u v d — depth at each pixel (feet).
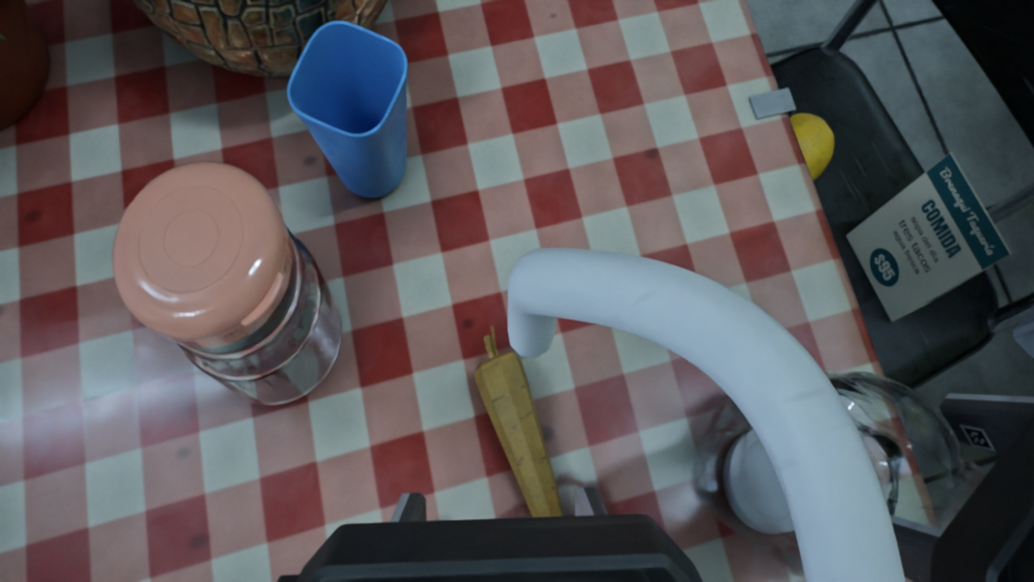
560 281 0.244
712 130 1.766
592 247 1.652
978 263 2.311
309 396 1.507
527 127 1.733
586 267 0.238
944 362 2.691
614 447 1.522
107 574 1.382
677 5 1.870
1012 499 0.784
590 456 1.513
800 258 1.682
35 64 1.613
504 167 1.697
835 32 2.965
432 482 1.475
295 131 1.686
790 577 1.470
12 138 1.631
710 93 1.797
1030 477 0.790
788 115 1.806
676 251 1.664
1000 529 0.766
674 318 0.208
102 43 1.719
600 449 1.519
